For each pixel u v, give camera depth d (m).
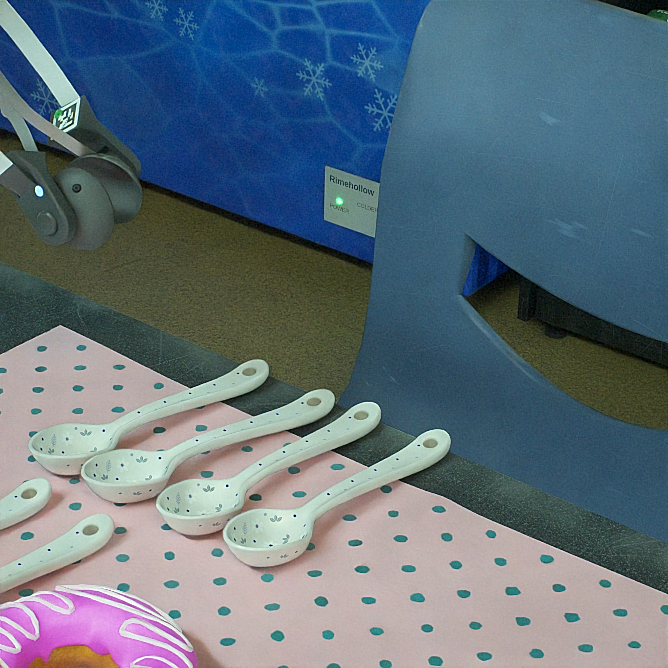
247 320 2.556
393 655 0.759
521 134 1.347
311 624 0.775
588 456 1.356
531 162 1.348
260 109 2.616
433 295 1.412
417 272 1.412
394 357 1.434
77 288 2.631
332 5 2.452
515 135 1.350
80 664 0.735
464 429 1.409
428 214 1.395
